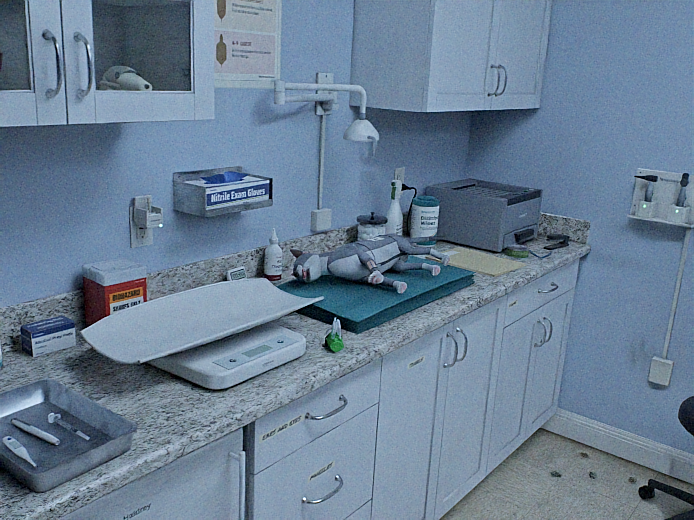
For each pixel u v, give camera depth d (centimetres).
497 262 252.9
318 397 162.6
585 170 287.3
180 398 141.4
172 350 138.5
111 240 178.6
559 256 269.1
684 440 282.4
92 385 144.9
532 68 282.1
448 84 232.9
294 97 207.6
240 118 204.8
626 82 270.8
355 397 175.5
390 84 230.9
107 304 165.8
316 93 227.9
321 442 167.6
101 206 174.1
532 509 260.7
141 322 158.1
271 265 215.8
